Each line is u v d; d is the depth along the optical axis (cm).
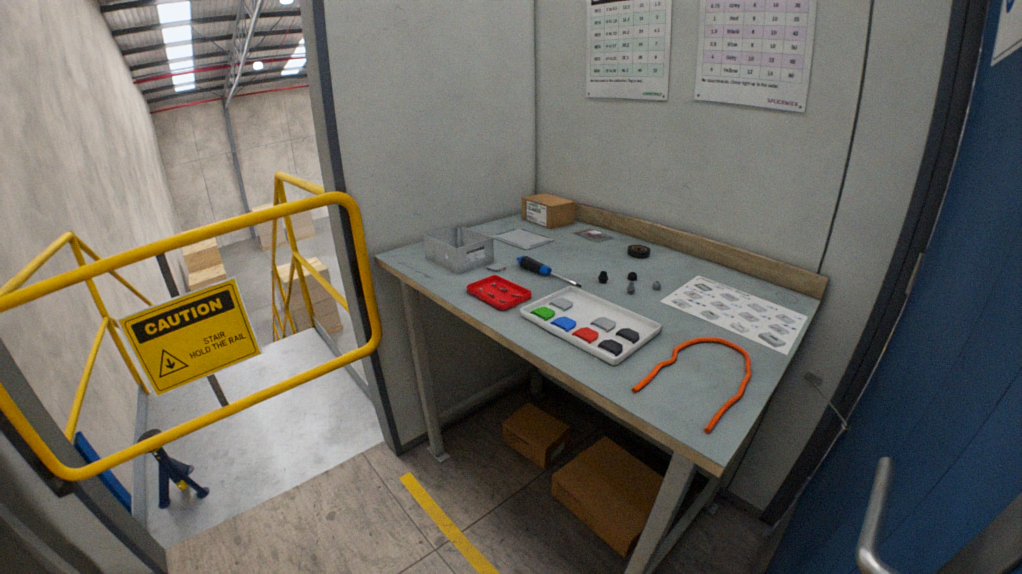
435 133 115.7
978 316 27.2
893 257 68.7
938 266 48.9
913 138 57.6
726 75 84.5
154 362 80.6
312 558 113.3
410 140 111.3
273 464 148.3
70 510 73.0
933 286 48.7
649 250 108.7
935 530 19.6
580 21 109.2
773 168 85.1
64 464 71.2
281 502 132.1
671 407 56.8
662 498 64.0
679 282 94.3
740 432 51.1
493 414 176.6
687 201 107.4
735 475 122.9
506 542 121.5
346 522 126.9
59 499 70.4
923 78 51.6
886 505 21.6
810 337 90.9
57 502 70.1
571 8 109.4
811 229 82.7
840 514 48.3
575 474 131.9
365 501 135.4
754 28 74.1
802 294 87.5
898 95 56.9
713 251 104.1
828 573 37.9
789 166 81.8
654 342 72.2
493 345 169.3
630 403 58.2
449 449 158.8
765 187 88.4
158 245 72.9
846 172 72.0
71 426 90.0
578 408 178.0
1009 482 13.7
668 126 102.9
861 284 76.6
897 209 65.2
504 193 142.9
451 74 110.9
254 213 86.5
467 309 85.2
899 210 64.9
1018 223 22.2
